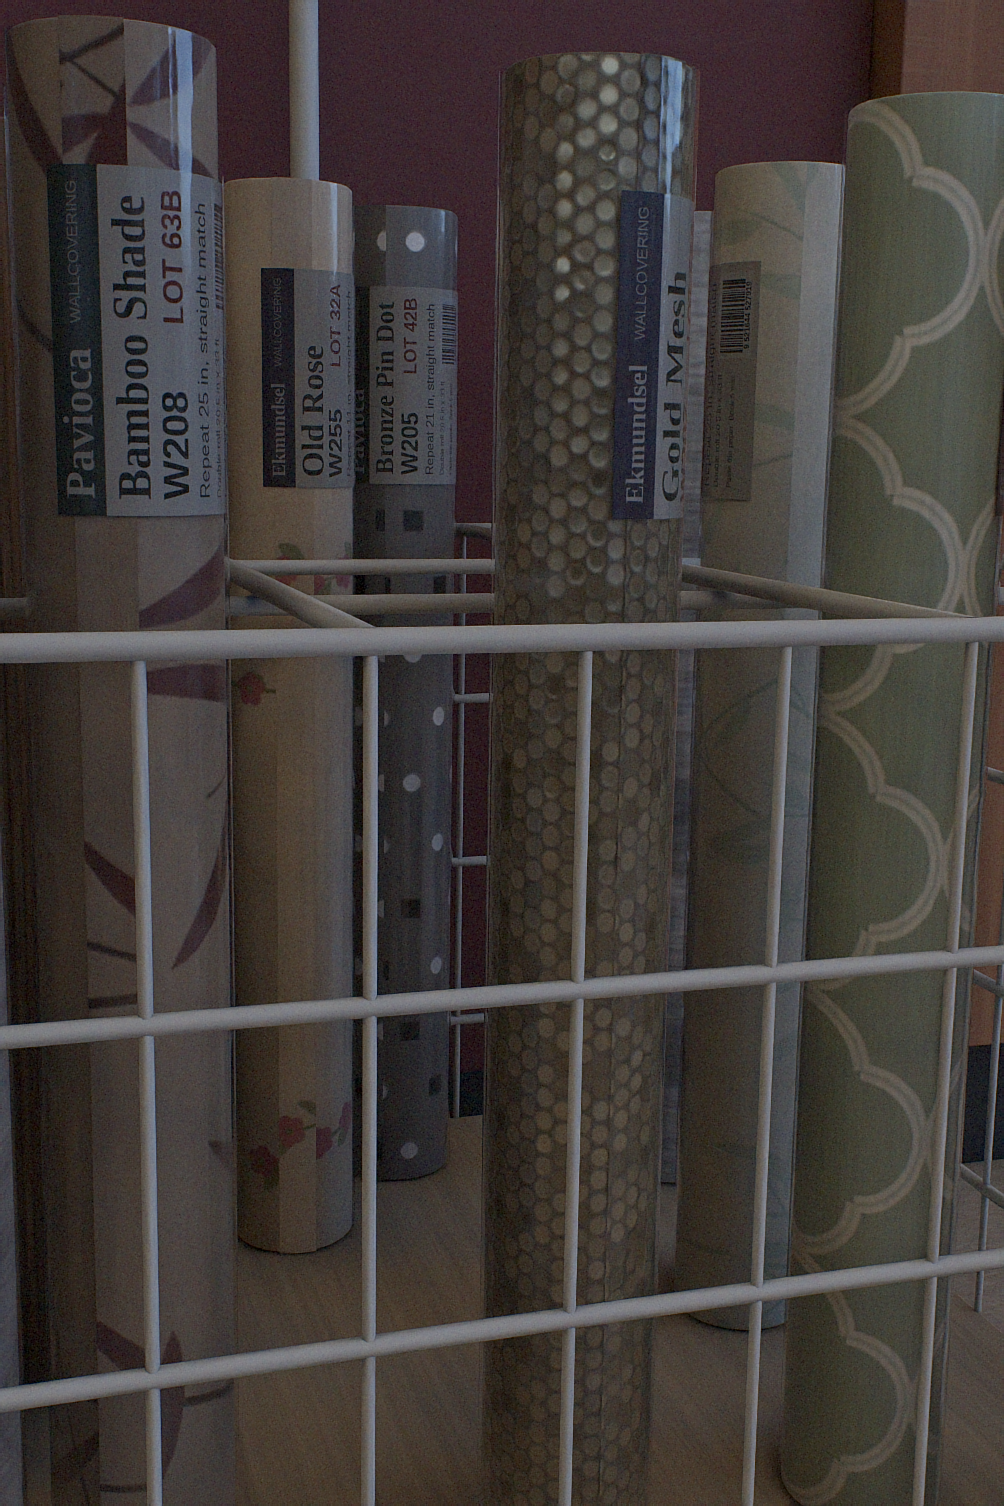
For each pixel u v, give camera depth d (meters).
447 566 0.826
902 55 1.068
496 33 1.028
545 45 1.038
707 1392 0.775
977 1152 1.265
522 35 1.033
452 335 0.916
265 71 0.994
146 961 0.451
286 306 0.809
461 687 1.030
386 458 0.910
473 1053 1.143
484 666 1.097
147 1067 0.456
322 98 1.006
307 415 0.820
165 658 0.438
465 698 1.031
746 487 0.756
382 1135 0.979
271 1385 0.775
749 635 0.483
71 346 0.513
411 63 1.017
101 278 0.508
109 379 0.513
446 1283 0.870
